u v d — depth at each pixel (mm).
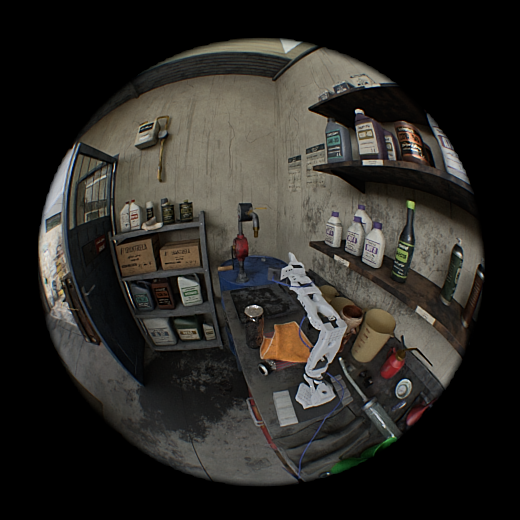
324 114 442
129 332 1078
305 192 1046
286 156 1181
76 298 768
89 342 879
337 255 516
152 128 713
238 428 680
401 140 167
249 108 1030
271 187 1434
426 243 322
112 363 865
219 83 755
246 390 1066
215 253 1499
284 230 1445
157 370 1081
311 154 872
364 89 132
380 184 483
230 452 408
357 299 715
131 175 939
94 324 517
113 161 734
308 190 1008
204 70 477
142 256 1002
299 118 848
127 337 996
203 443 451
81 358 503
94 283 647
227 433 614
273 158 1328
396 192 415
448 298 164
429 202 266
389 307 515
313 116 705
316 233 1008
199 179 1208
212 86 759
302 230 1164
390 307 509
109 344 625
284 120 1044
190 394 936
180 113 842
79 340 740
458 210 116
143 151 889
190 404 832
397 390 230
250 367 476
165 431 431
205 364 1298
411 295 259
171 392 894
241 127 1113
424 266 340
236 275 1204
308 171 953
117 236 835
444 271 236
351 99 240
